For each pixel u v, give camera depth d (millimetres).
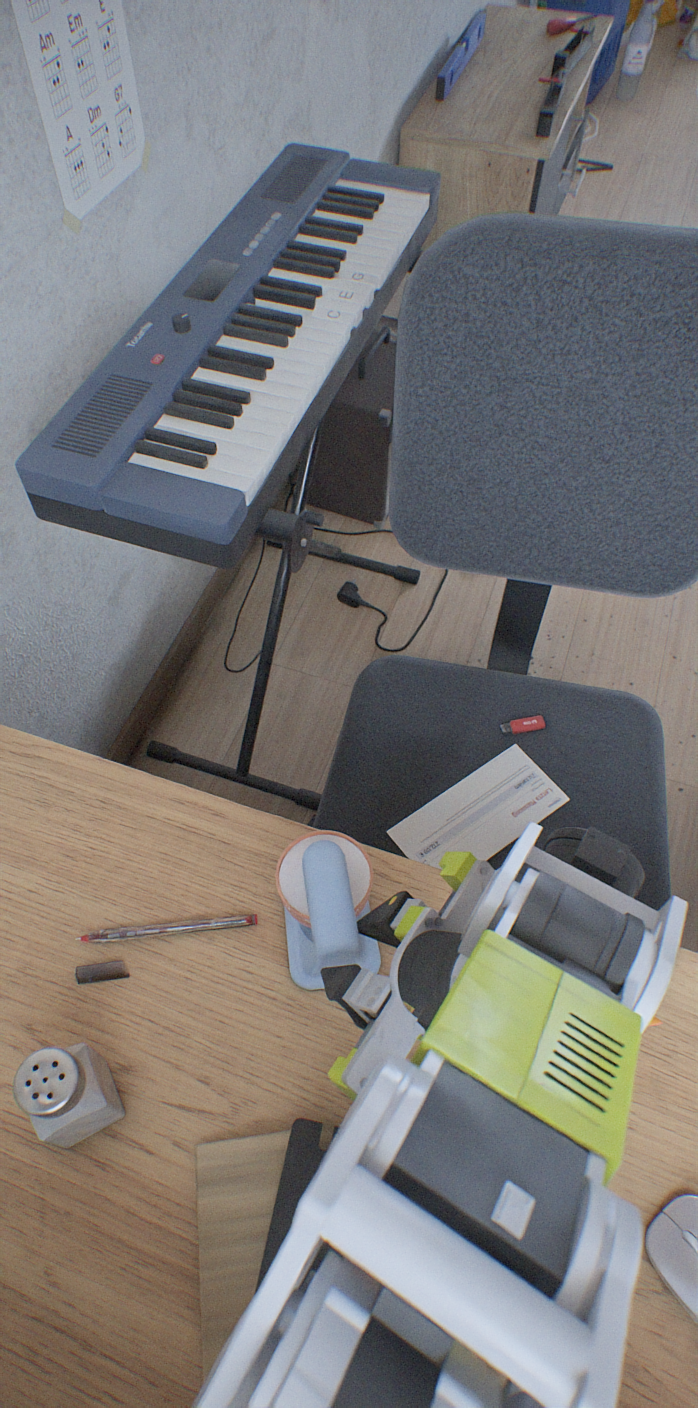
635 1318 508
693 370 758
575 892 352
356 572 1841
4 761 726
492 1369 485
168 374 941
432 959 458
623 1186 546
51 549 1163
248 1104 574
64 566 1207
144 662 1564
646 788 1013
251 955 631
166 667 1631
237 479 864
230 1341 220
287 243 1104
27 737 739
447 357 796
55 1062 544
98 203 1042
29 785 713
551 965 312
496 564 980
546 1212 214
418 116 2060
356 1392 200
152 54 1063
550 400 809
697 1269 505
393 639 1737
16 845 682
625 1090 262
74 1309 511
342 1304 215
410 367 814
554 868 396
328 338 1002
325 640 1736
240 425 912
